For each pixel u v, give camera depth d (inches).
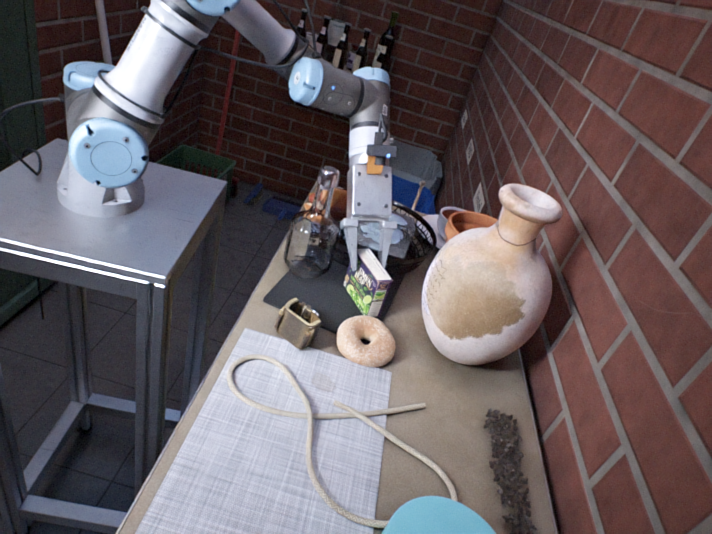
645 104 25.64
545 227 34.31
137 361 30.41
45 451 45.60
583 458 21.60
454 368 27.67
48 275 27.05
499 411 25.19
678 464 16.22
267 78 99.31
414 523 16.83
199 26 22.61
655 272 20.57
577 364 24.53
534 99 46.94
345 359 25.90
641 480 17.68
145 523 16.76
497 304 23.51
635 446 18.54
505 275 23.49
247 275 84.49
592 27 37.05
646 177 23.45
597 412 21.62
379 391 24.66
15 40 50.74
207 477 18.68
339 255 33.76
